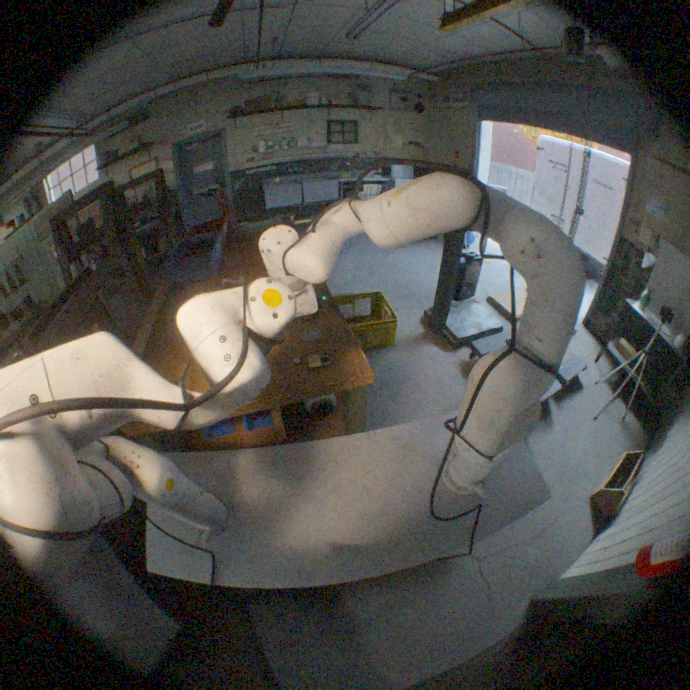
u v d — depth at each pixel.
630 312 1.572
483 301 2.532
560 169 2.582
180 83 1.755
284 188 3.461
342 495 0.554
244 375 0.260
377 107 3.127
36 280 1.384
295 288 0.540
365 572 0.409
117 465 0.265
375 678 0.402
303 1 0.753
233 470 0.586
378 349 2.003
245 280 0.300
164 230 1.679
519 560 0.805
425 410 1.590
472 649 0.461
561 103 1.202
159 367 0.683
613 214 2.002
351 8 0.933
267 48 1.726
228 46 1.363
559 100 1.196
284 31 1.322
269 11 0.830
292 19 1.067
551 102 1.310
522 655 0.337
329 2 0.809
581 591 0.358
